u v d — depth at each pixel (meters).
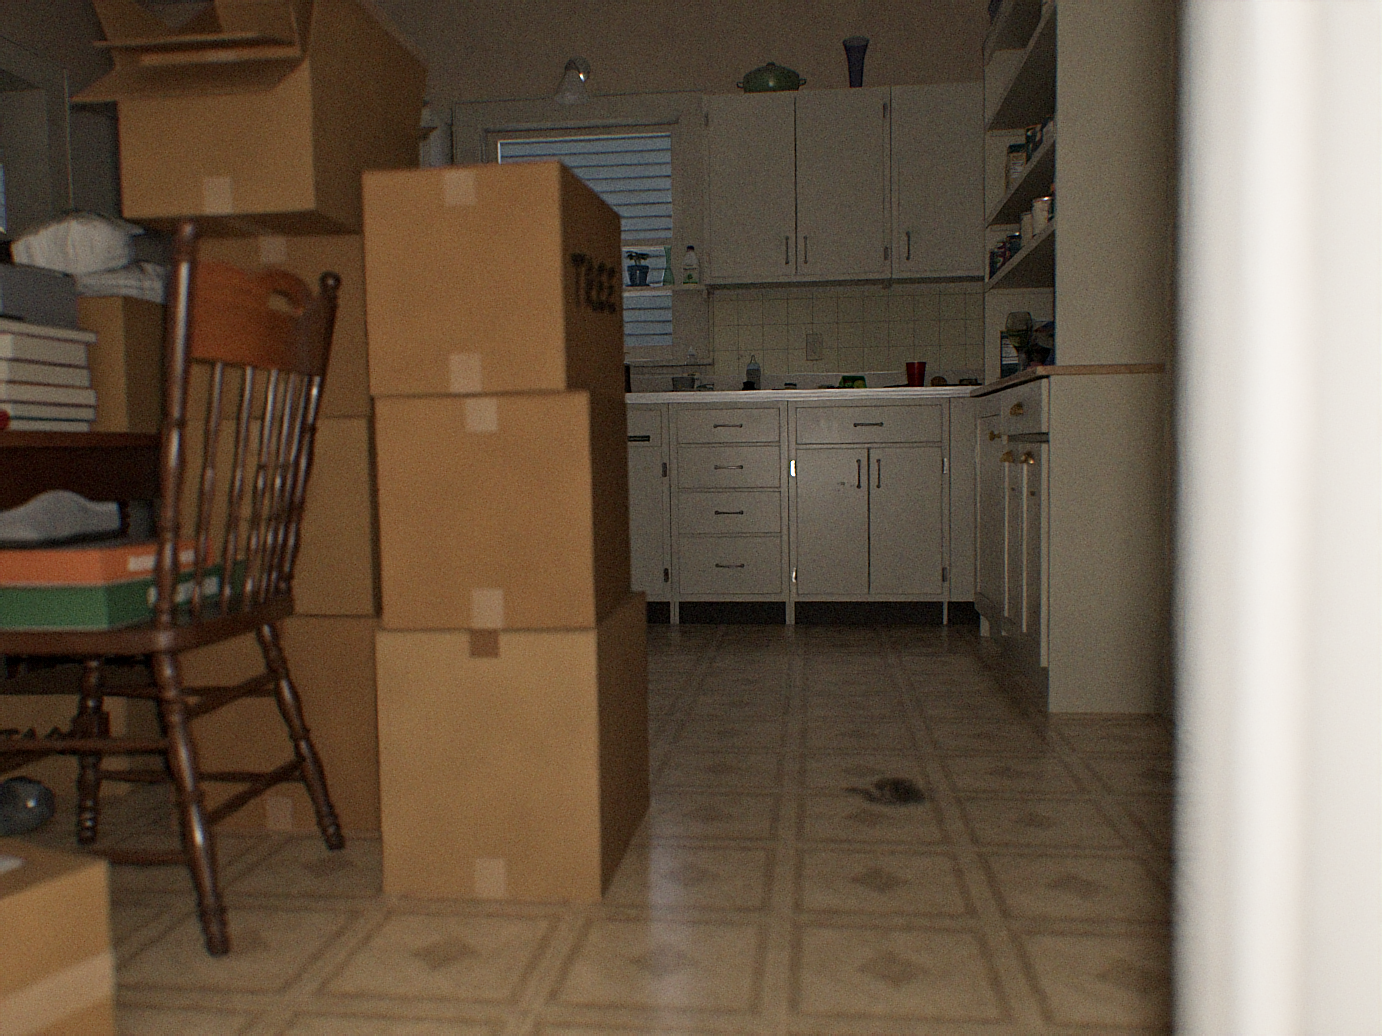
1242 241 0.308
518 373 1.672
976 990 1.411
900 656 3.676
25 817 2.037
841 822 2.053
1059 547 2.850
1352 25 0.245
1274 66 0.291
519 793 1.719
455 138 4.933
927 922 1.615
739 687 3.234
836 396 4.217
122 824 2.103
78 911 1.191
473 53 4.932
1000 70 3.926
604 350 1.905
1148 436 2.810
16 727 2.286
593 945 1.556
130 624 1.571
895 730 2.715
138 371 2.146
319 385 1.915
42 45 4.342
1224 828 0.326
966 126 4.408
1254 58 0.299
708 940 1.567
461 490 1.701
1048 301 3.954
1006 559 3.402
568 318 1.683
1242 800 0.312
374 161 2.052
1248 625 0.306
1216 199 0.328
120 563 1.583
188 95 1.682
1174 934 1.563
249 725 2.055
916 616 4.341
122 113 1.830
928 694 3.105
